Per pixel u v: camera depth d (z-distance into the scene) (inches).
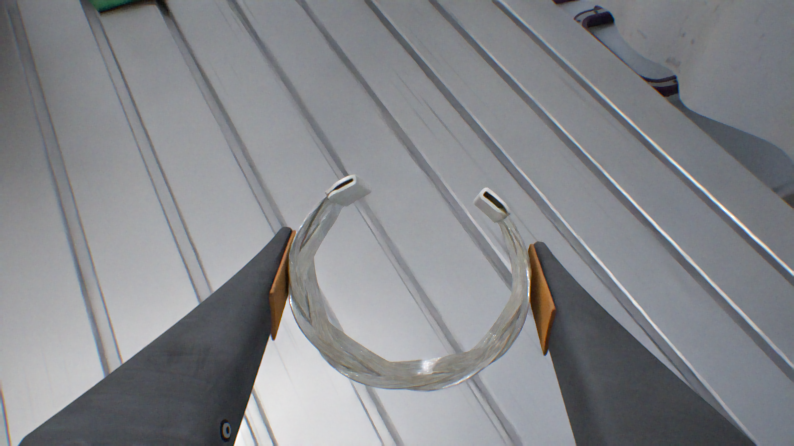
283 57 22.07
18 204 17.05
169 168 18.33
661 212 18.87
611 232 18.20
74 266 15.96
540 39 24.20
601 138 20.77
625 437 4.54
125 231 16.78
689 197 19.37
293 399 14.23
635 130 21.35
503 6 25.56
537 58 23.30
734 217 19.00
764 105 20.68
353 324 15.58
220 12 23.46
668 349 16.11
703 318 16.57
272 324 6.11
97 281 15.79
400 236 17.45
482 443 13.95
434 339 15.50
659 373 5.16
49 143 19.20
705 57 21.05
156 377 4.77
